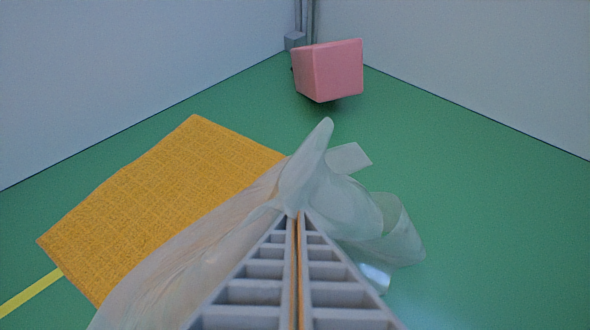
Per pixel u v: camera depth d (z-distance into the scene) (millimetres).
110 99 345
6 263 255
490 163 325
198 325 54
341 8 458
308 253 81
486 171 316
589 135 308
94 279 230
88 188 314
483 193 295
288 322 53
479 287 230
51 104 301
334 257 80
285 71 484
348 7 446
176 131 355
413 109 400
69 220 269
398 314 218
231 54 449
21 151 306
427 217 277
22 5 240
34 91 283
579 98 294
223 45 426
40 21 255
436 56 385
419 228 269
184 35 369
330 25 500
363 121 384
